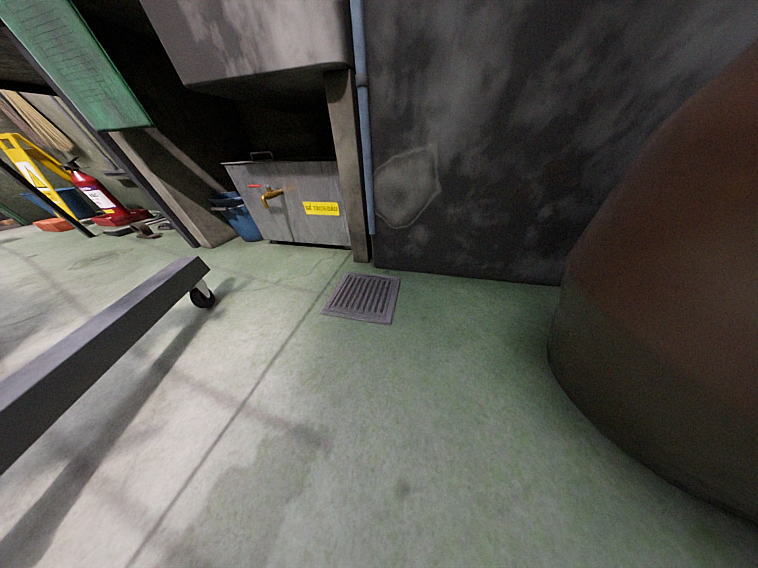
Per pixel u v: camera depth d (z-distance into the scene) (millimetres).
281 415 312
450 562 196
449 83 330
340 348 414
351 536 212
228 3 322
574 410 305
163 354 415
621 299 188
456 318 475
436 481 245
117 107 459
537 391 330
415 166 431
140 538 214
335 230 741
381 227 562
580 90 302
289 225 776
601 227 225
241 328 471
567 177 382
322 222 728
